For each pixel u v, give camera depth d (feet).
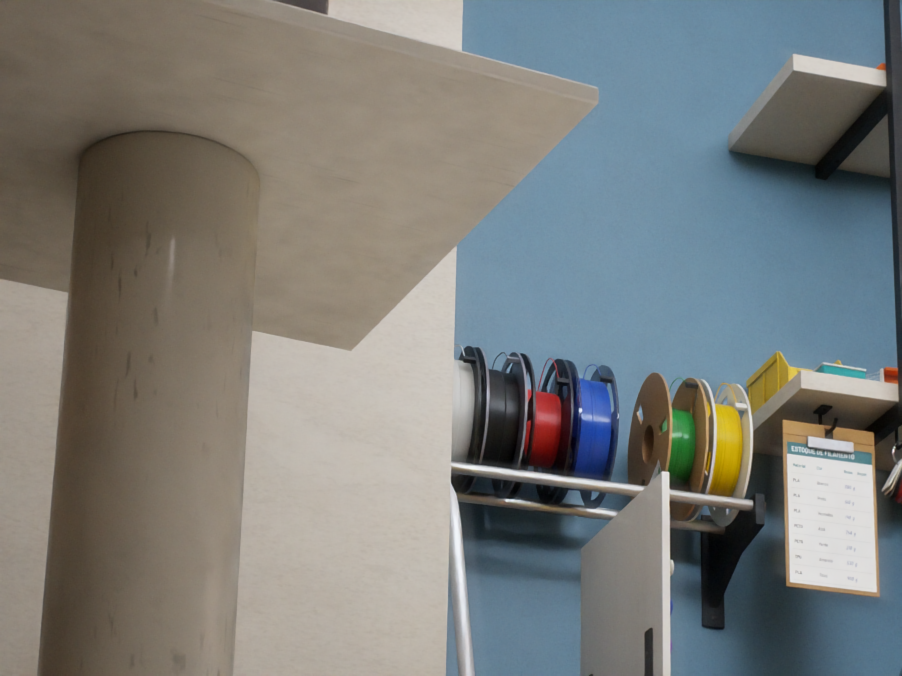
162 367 5.156
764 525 12.057
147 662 4.948
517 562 11.604
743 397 11.468
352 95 5.146
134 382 5.141
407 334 9.826
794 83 11.945
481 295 11.992
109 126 5.323
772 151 12.660
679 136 12.619
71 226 5.838
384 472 9.610
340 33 4.904
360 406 9.667
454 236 5.818
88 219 5.345
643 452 11.589
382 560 9.492
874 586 11.230
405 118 5.239
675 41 12.795
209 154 5.355
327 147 5.385
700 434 11.337
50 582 5.113
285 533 9.409
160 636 4.974
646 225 12.394
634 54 12.694
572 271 12.184
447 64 5.004
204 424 5.168
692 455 11.390
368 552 9.485
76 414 5.182
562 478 11.081
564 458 11.115
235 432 5.256
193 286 5.241
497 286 12.034
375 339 9.778
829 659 11.932
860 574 11.228
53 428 9.265
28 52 5.013
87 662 4.954
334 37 4.909
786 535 11.182
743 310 12.406
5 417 9.223
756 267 12.509
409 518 9.580
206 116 5.262
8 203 5.725
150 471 5.078
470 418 11.015
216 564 5.115
